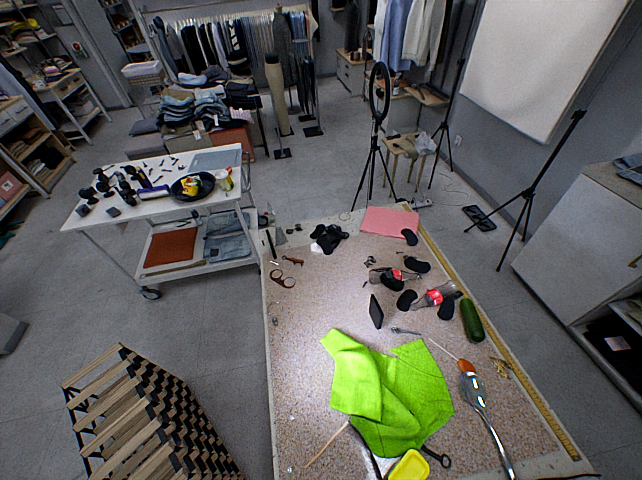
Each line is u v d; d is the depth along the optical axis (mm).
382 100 3375
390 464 612
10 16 3875
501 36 1701
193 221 2305
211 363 1699
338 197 2744
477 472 594
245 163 3348
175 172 1746
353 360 756
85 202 1593
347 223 1171
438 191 2678
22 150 3076
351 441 647
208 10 4368
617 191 1205
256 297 2007
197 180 1483
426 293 859
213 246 2019
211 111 2899
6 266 2453
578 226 1402
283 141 3685
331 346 803
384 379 731
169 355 1757
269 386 748
